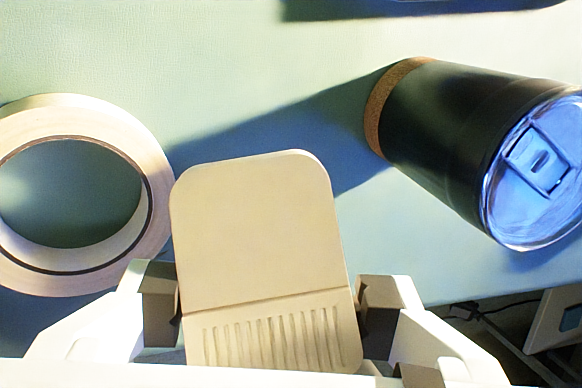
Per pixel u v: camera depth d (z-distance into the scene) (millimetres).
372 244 388
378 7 304
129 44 260
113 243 293
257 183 132
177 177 301
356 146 342
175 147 292
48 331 107
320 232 130
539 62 372
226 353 124
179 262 129
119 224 300
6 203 270
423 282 430
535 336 1248
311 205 131
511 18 346
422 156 275
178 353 1163
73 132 243
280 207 131
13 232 276
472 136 241
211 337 125
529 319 1671
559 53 376
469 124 245
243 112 299
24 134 235
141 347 129
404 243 401
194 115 289
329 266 128
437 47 333
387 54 320
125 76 266
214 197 131
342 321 125
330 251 129
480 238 433
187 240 130
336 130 330
